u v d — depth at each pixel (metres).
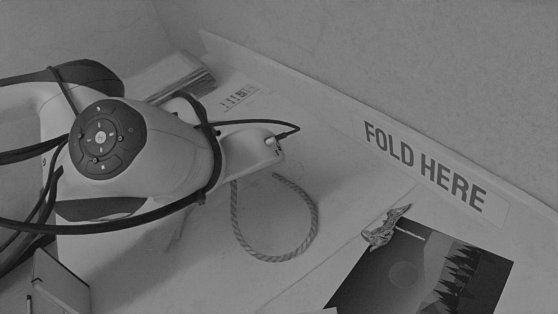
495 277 0.419
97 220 0.357
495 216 0.446
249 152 0.442
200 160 0.355
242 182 0.707
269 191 0.668
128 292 0.571
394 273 0.474
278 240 0.577
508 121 0.369
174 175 0.308
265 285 0.519
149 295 0.556
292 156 0.724
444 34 0.384
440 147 0.494
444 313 0.408
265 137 0.452
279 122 0.400
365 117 0.615
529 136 0.351
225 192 0.698
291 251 0.554
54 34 1.611
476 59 0.363
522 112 0.344
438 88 0.446
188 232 0.644
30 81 0.309
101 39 1.772
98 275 0.618
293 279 0.514
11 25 1.455
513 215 0.412
